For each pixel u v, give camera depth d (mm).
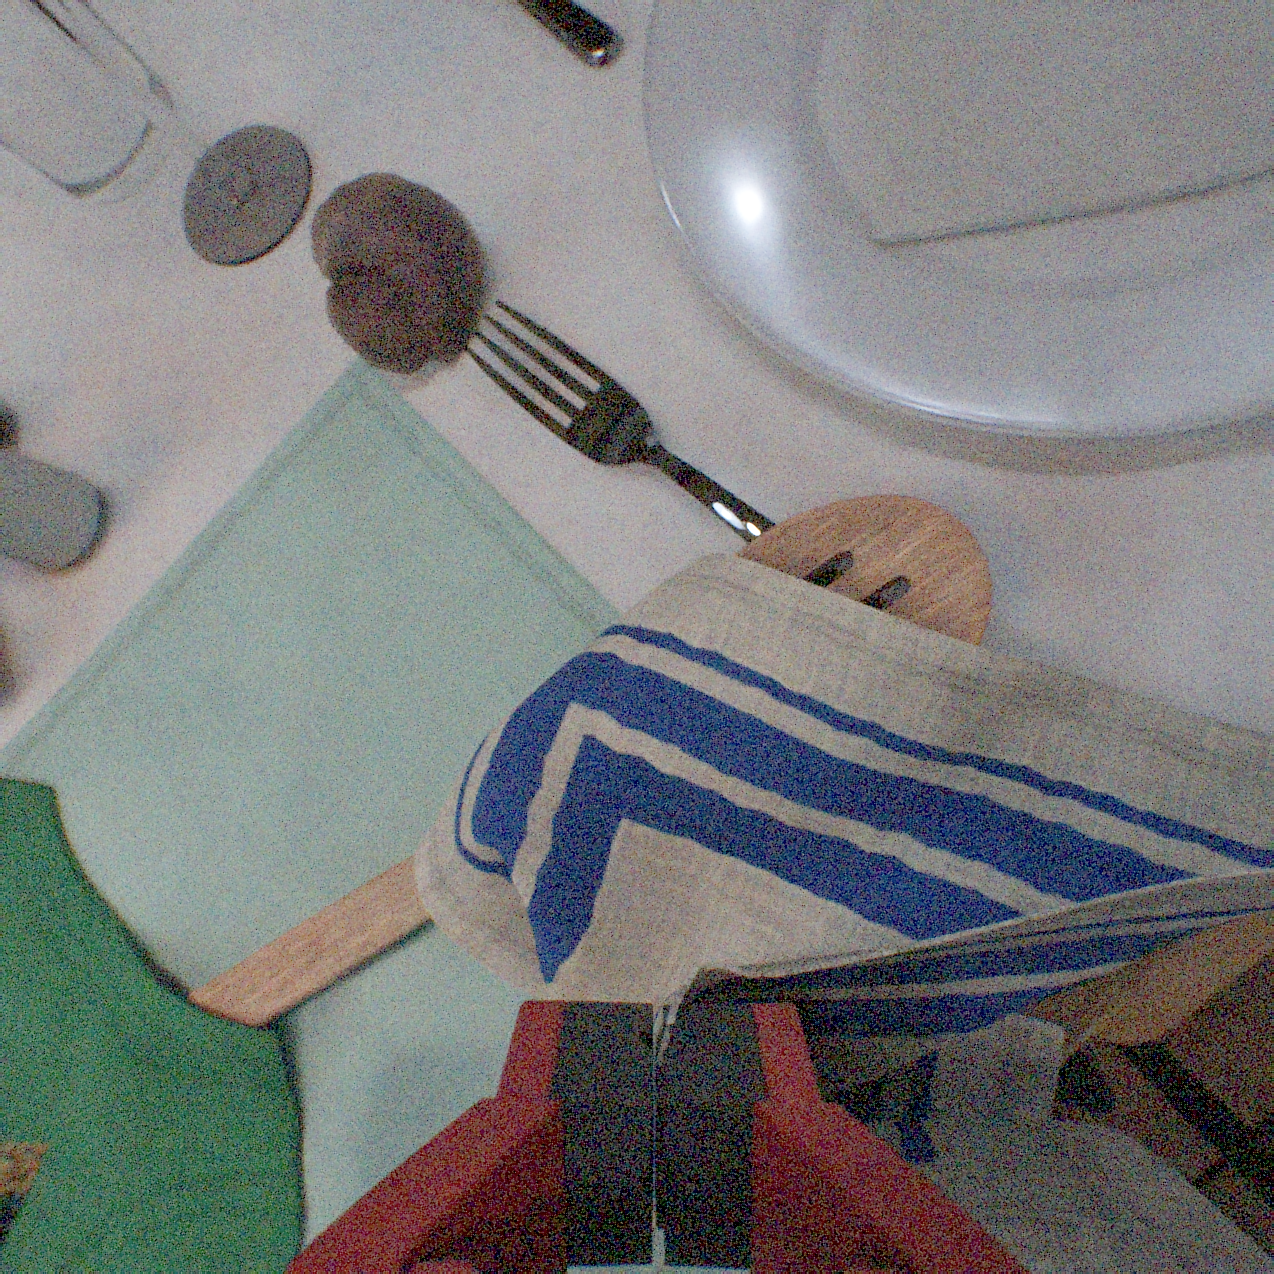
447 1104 231
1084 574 211
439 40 304
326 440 284
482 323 276
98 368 322
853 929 209
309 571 276
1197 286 207
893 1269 58
